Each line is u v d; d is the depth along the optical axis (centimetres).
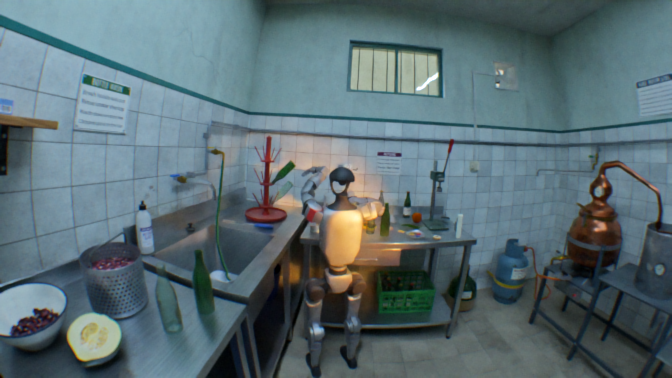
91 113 49.8
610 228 79.6
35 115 28.6
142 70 74.0
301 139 188.4
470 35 197.3
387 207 180.7
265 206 146.1
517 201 180.9
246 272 73.8
